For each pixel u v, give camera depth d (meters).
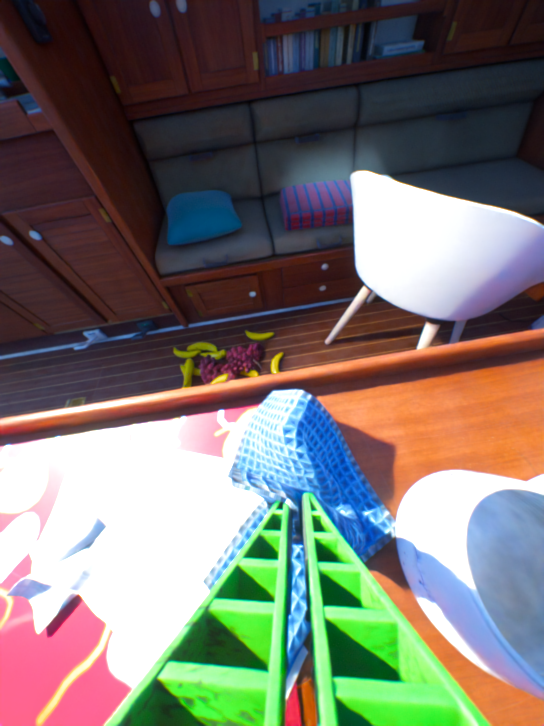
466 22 0.895
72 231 0.841
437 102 1.053
